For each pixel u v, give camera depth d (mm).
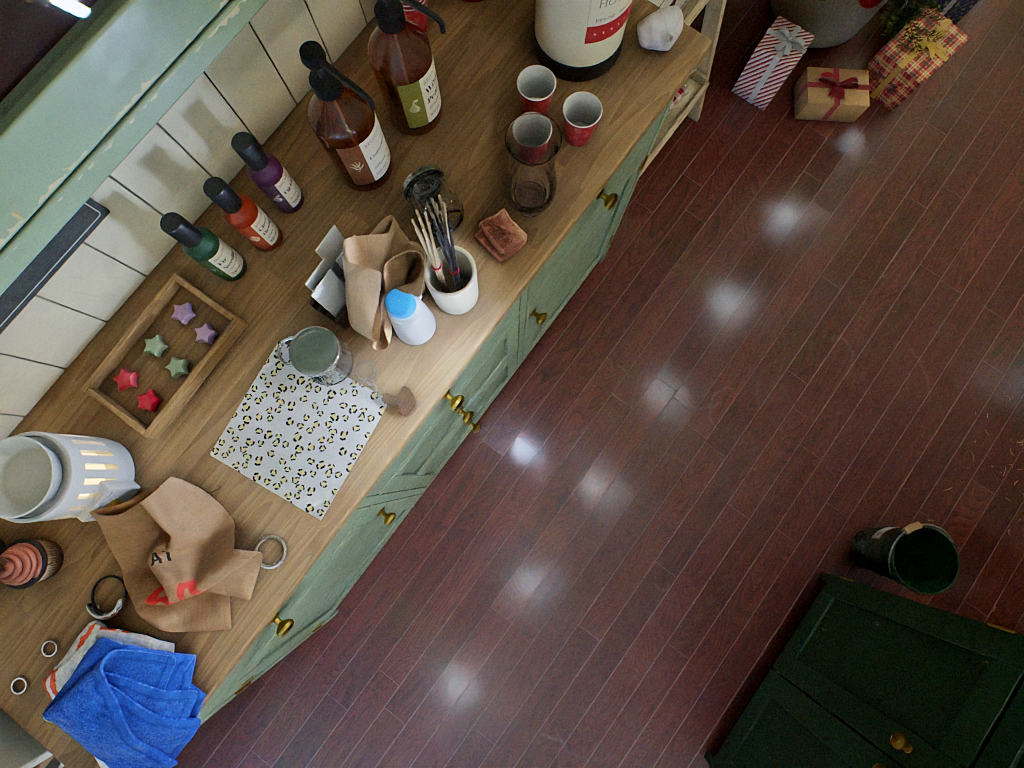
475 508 1570
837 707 1157
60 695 641
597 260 1545
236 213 685
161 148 669
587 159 797
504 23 831
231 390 751
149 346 742
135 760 658
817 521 1557
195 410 748
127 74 376
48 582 716
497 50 824
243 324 753
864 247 1675
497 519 1565
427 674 1505
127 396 745
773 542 1549
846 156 1720
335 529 724
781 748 1230
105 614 700
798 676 1320
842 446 1587
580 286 1664
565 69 790
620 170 954
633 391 1616
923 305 1647
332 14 763
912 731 984
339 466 734
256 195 793
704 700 1490
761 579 1535
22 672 700
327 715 1492
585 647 1512
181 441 742
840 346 1631
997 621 1513
